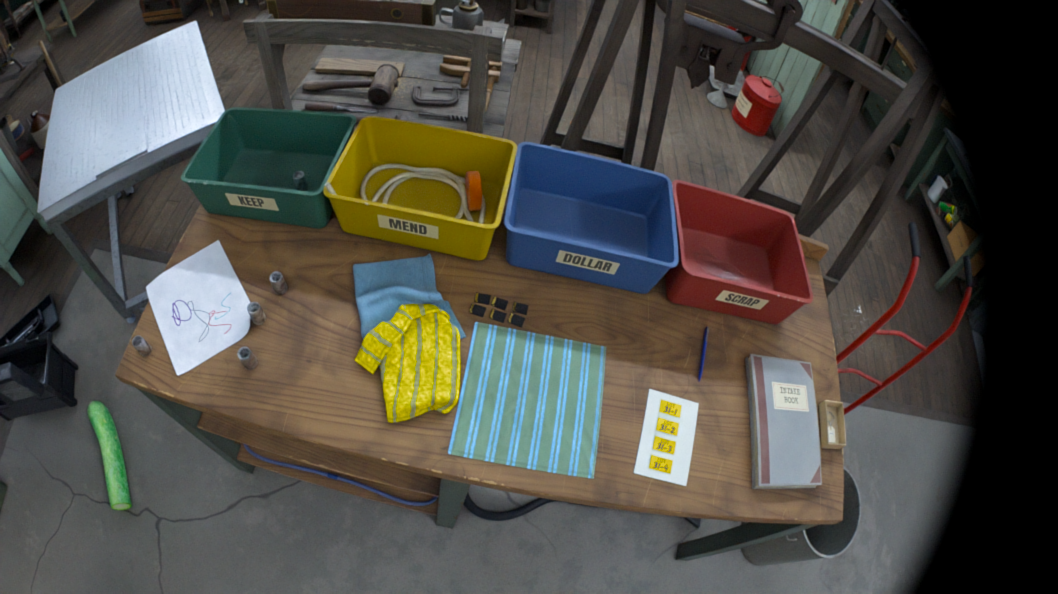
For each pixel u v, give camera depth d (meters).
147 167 1.521
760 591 1.433
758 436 0.891
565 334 1.050
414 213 1.032
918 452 1.600
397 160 1.271
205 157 1.181
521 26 3.196
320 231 1.190
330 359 1.030
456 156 1.212
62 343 2.013
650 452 0.917
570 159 1.134
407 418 0.960
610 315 1.070
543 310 1.079
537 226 1.183
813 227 1.415
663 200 1.097
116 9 3.881
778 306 0.974
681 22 1.031
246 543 1.620
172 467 1.750
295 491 1.721
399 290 1.058
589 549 1.596
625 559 1.568
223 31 3.303
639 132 2.631
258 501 1.699
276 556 1.601
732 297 0.994
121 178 1.489
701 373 0.987
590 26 1.544
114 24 3.674
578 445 0.932
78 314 2.090
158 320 1.077
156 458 1.765
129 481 1.712
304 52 3.050
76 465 1.729
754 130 2.660
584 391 0.986
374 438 0.949
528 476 0.907
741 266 1.128
